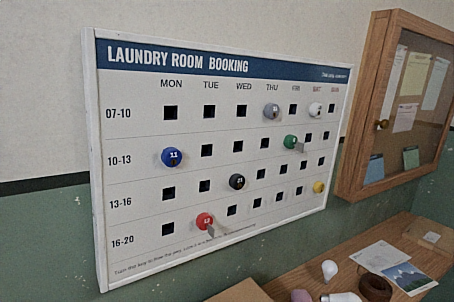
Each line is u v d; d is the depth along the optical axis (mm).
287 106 556
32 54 330
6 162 345
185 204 475
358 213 1007
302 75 556
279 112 523
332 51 658
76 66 360
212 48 417
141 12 388
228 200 533
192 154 454
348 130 790
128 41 347
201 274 611
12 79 326
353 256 917
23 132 347
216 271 637
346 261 892
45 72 343
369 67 722
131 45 352
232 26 479
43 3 323
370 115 731
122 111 368
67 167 388
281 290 751
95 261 453
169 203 455
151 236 452
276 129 556
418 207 1323
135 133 387
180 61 396
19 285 395
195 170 467
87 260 445
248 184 554
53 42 339
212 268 626
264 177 576
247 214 578
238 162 520
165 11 406
